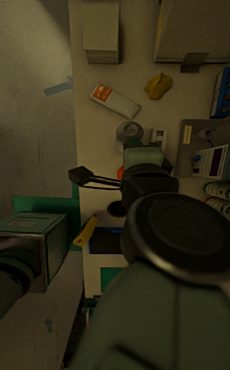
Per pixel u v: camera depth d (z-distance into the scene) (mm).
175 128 414
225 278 52
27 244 313
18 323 1920
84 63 372
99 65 373
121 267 554
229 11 244
